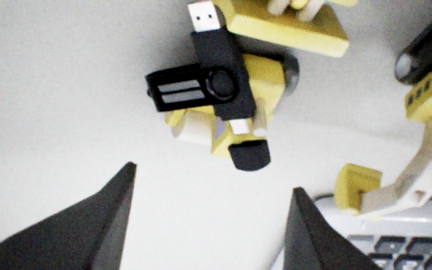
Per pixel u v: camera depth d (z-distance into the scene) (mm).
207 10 384
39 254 193
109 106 445
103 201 227
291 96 449
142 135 467
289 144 483
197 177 502
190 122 431
